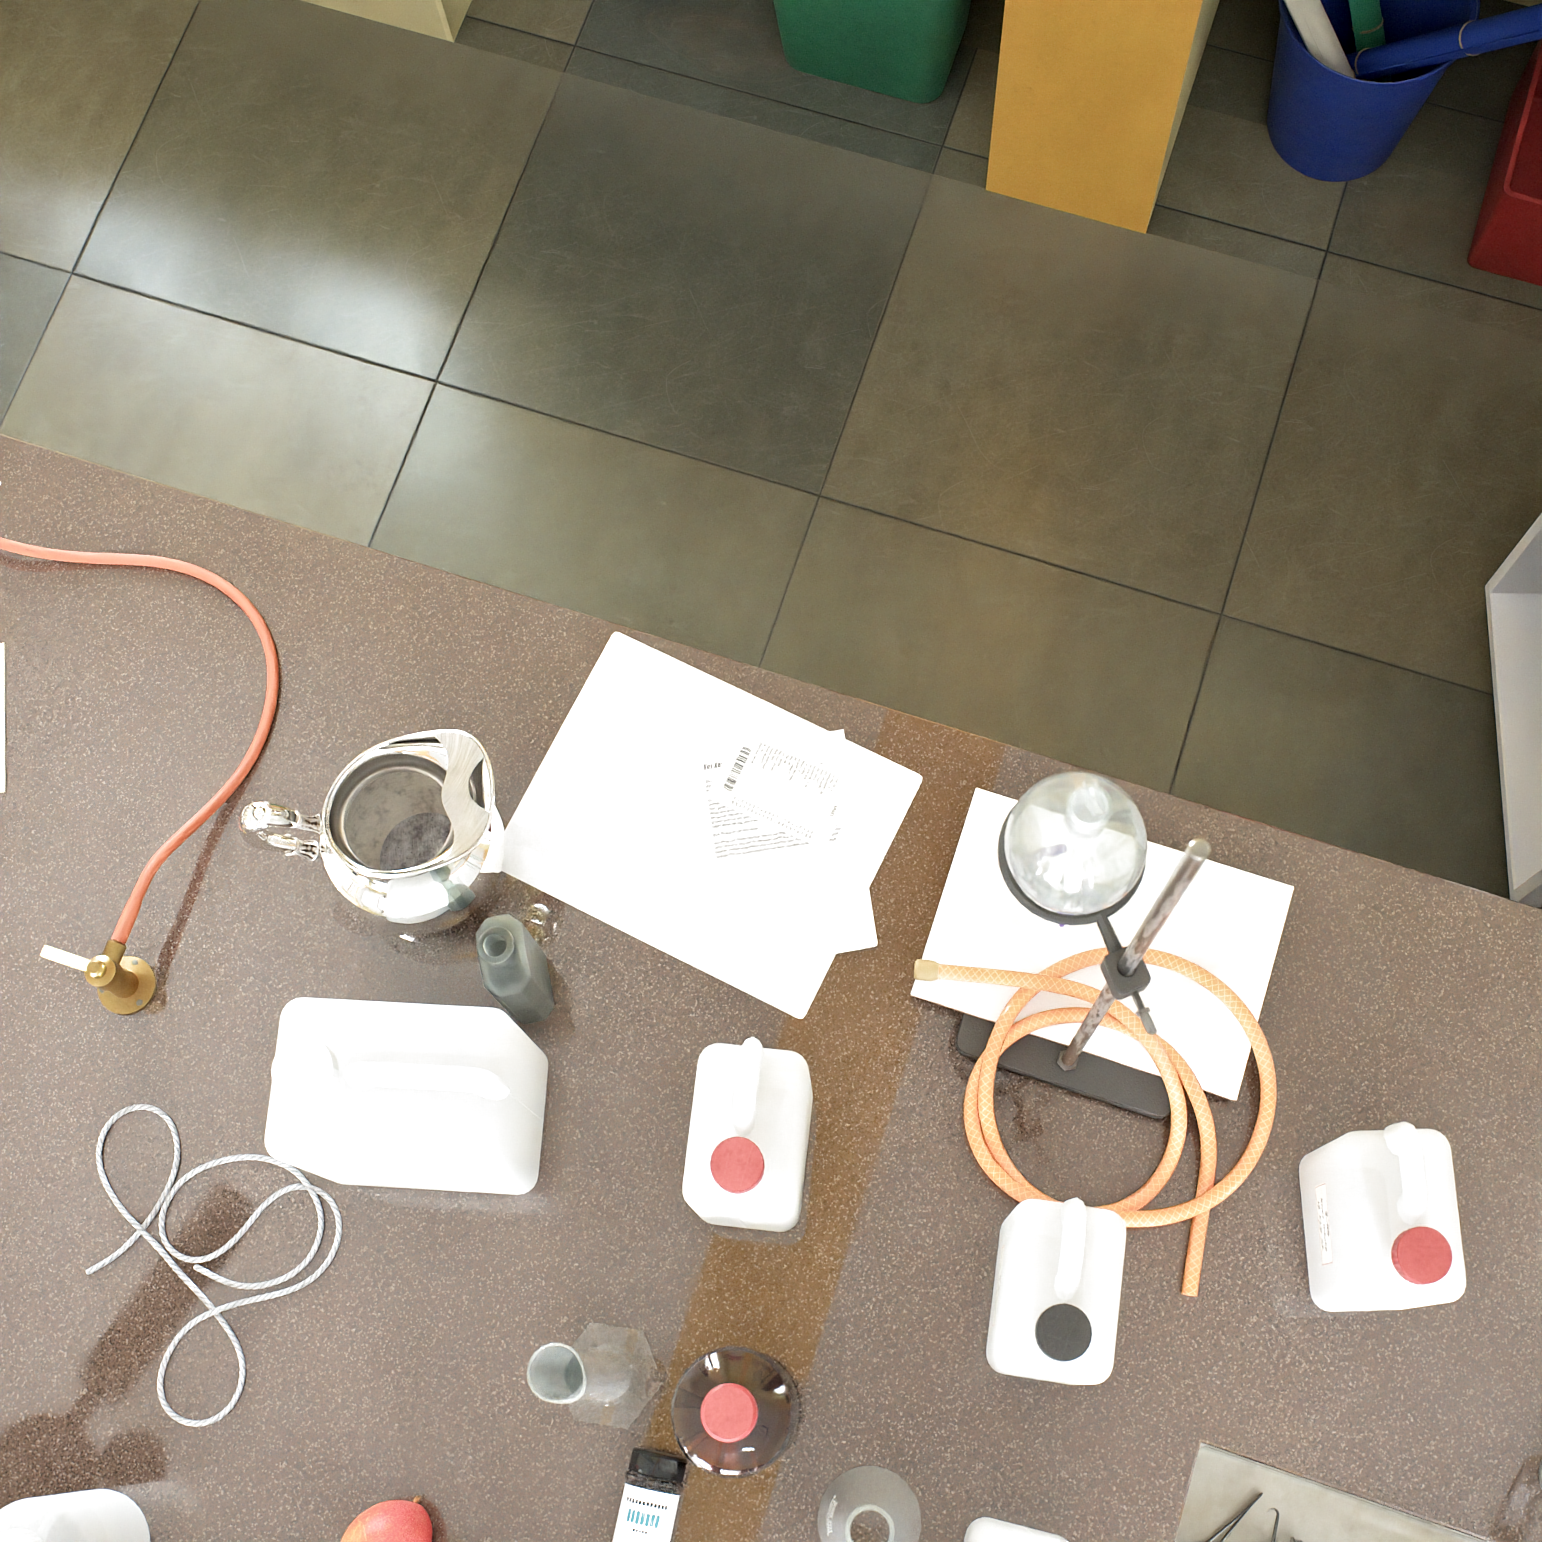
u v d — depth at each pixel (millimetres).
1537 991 1856
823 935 1891
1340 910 1883
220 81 3221
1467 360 3016
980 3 3214
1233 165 3119
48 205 3170
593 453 3022
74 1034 1890
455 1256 1823
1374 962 1868
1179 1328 1785
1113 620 2922
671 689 1963
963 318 3063
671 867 1915
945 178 3130
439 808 1927
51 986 1904
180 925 1916
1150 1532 1740
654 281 3097
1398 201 3092
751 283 3091
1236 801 2843
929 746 1939
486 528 2995
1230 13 3193
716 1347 1794
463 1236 1828
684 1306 1805
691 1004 1879
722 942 1893
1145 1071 1824
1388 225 3082
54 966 1909
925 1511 1751
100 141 3198
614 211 3133
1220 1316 1787
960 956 1853
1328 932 1877
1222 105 3148
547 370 3062
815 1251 1814
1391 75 3105
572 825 1929
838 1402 1778
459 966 1896
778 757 1940
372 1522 1703
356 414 3053
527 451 3027
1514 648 2808
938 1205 1821
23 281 3134
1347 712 2873
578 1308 1807
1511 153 2921
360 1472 1775
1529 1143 1819
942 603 2938
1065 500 2976
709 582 2959
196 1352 1808
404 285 3110
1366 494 2963
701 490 3000
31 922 1921
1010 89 2869
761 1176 1618
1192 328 3045
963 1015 1846
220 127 3198
